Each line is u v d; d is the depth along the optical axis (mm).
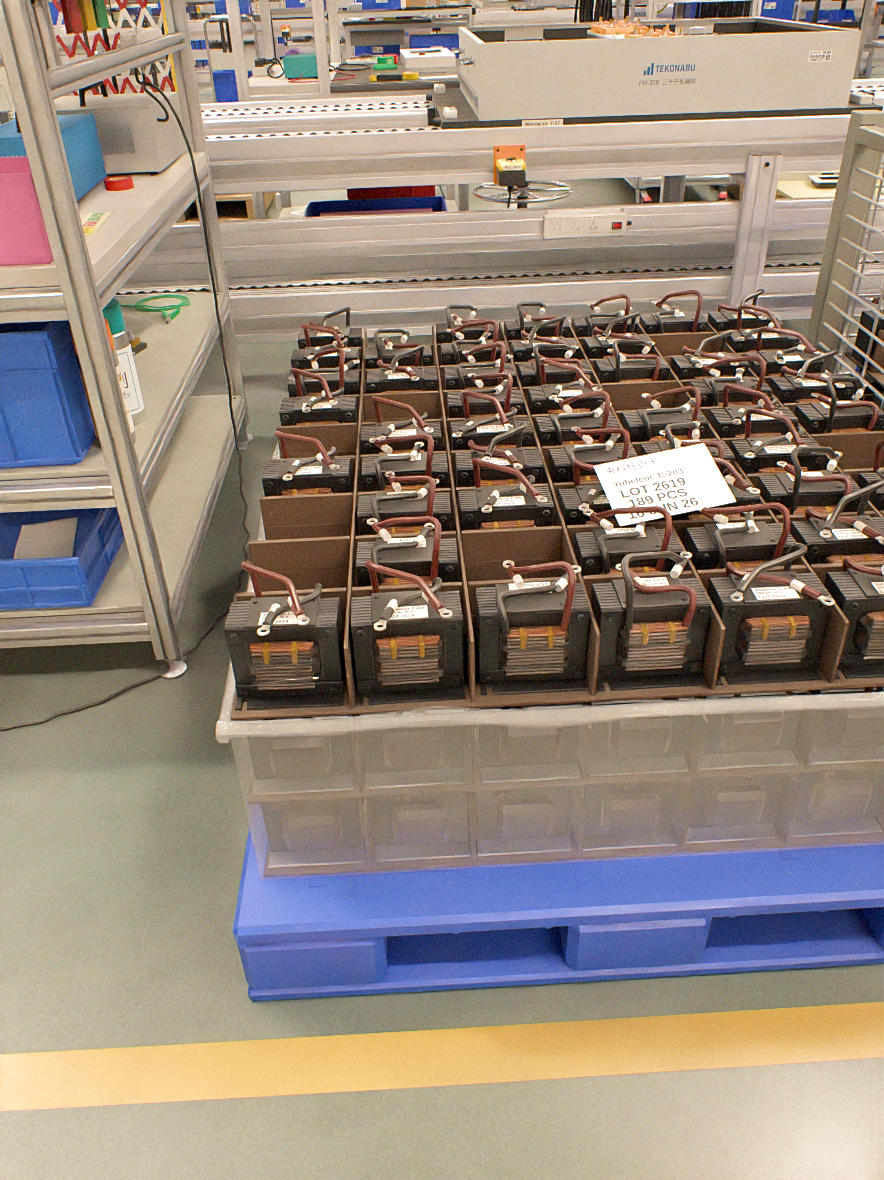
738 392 1475
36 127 1213
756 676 1036
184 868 1363
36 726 1631
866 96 2508
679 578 1068
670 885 1133
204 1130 1052
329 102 3125
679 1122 1044
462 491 1220
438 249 3221
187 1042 1140
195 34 8486
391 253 3228
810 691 1096
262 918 1111
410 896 1132
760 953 1194
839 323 1919
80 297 1330
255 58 7273
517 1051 1118
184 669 1743
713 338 1566
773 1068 1092
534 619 995
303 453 1463
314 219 2566
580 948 1146
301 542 1152
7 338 1408
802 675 1035
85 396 1593
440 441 1368
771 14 7290
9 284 1354
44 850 1398
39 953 1250
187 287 2843
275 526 1271
